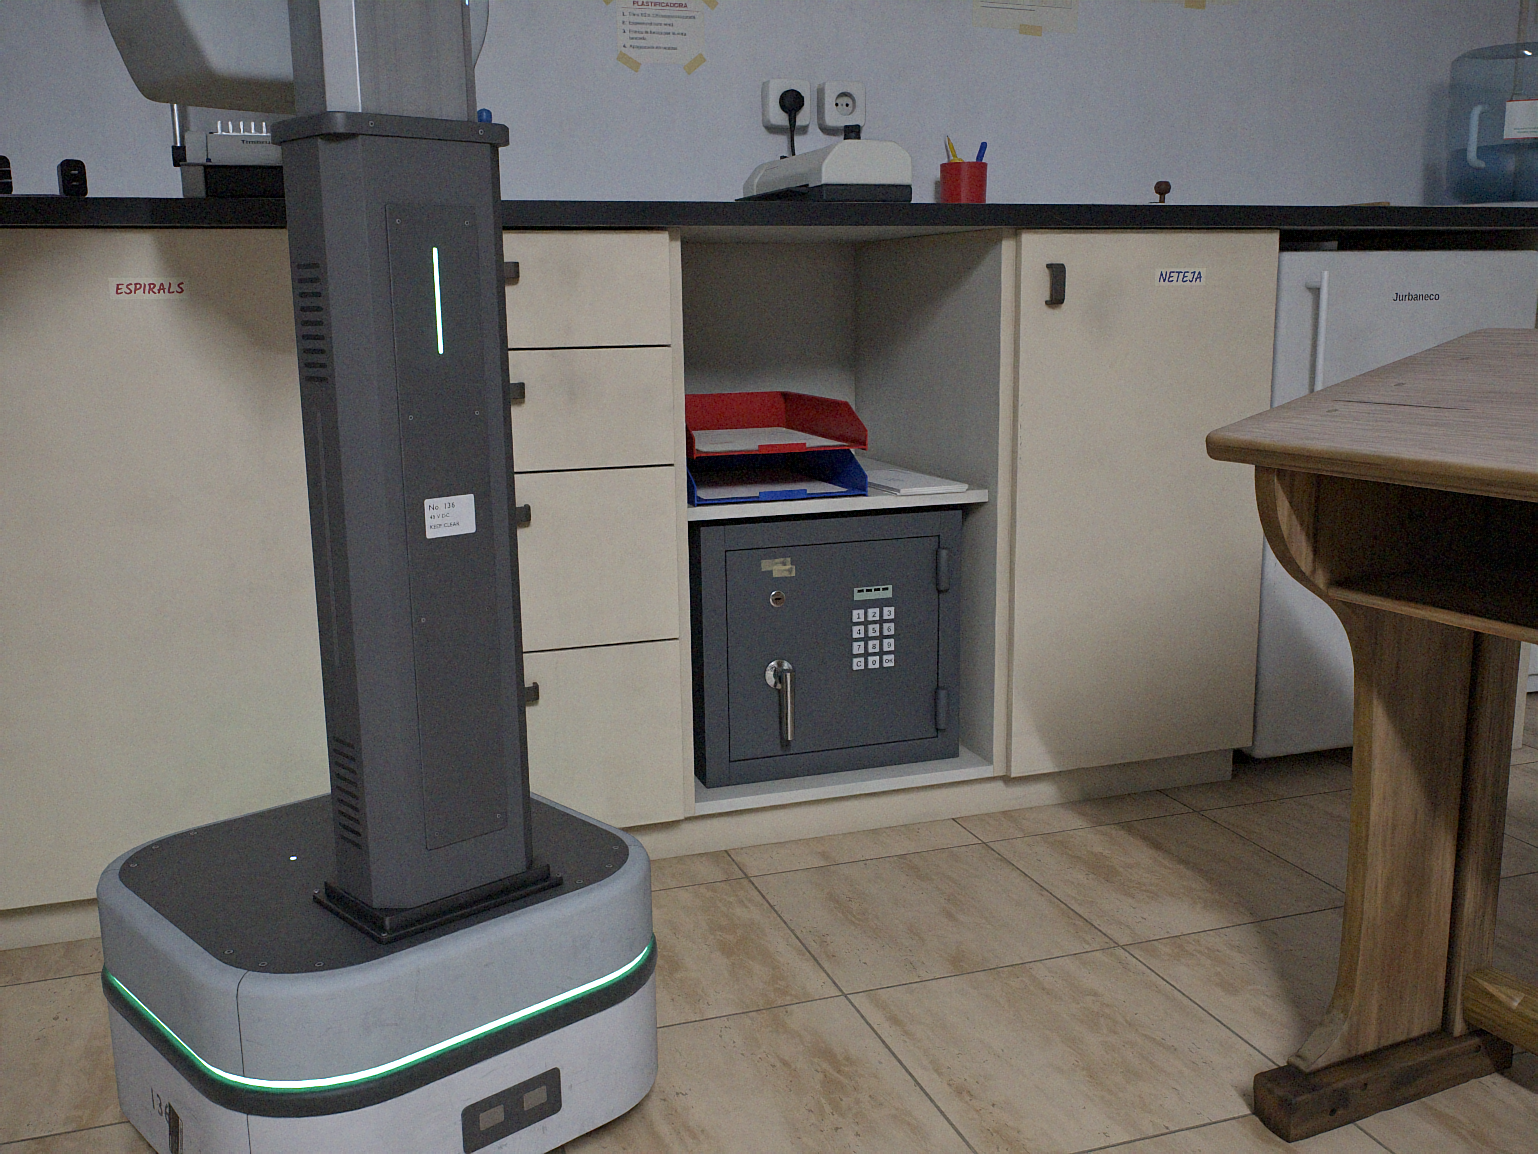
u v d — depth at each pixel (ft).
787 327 8.190
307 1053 3.702
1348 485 4.133
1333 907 6.060
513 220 5.728
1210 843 6.781
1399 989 4.613
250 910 4.112
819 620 6.806
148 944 4.010
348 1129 3.764
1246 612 7.297
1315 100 9.113
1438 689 4.451
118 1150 4.443
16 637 5.489
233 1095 3.742
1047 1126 4.499
